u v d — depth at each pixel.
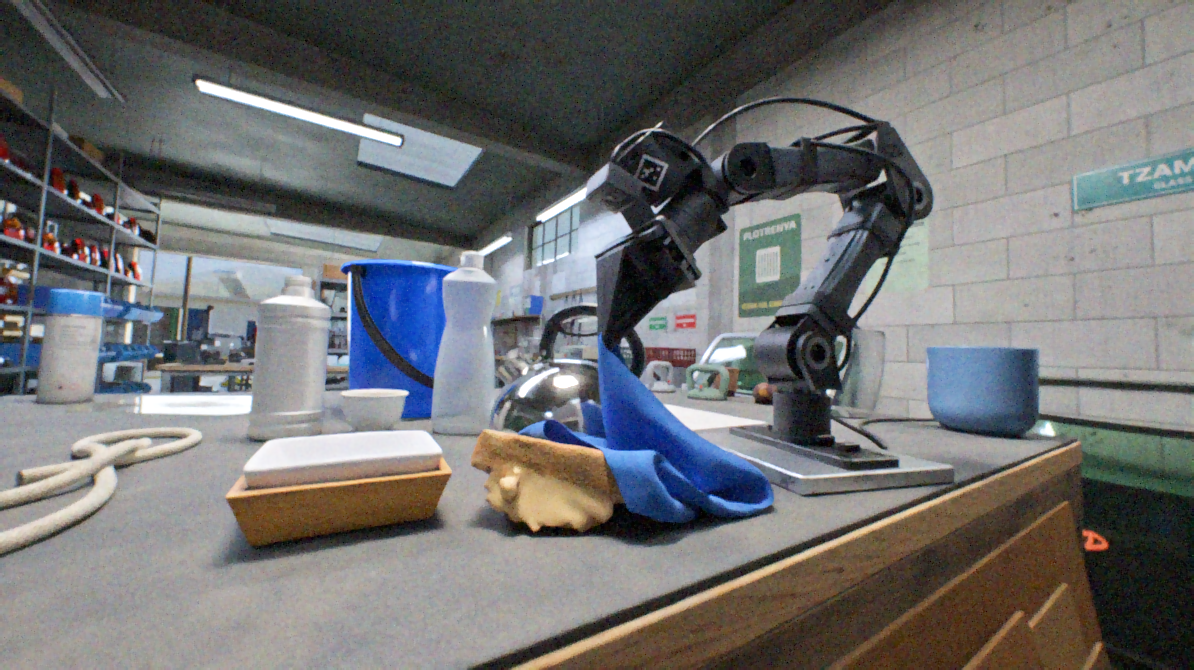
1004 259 1.940
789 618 0.264
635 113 4.379
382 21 3.369
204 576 0.213
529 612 0.193
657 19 3.175
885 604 0.334
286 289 0.531
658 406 0.358
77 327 0.736
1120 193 1.661
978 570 0.434
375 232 8.546
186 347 6.696
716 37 3.309
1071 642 0.528
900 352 2.269
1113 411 1.645
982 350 0.741
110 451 0.353
